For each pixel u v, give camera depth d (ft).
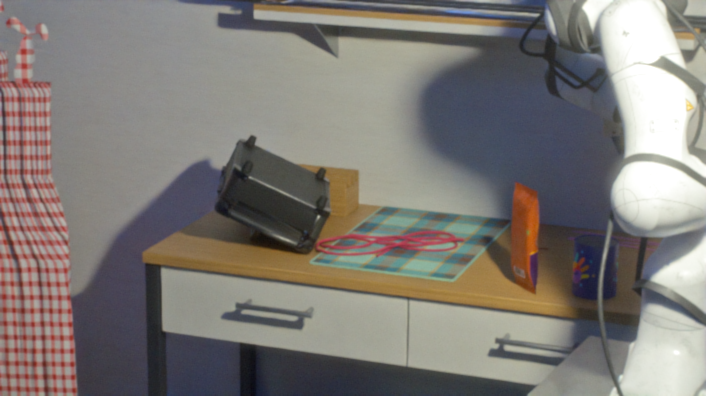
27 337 11.112
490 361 9.809
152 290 10.516
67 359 11.160
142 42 11.919
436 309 9.849
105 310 12.615
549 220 11.158
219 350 12.344
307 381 12.142
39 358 11.151
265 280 10.213
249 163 10.266
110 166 12.277
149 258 10.426
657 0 7.949
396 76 11.288
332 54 11.416
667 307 7.685
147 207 12.253
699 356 7.704
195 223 11.077
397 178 11.477
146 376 12.634
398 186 11.489
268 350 12.193
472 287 9.813
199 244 10.606
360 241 10.667
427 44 11.150
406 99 11.305
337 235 10.838
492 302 9.666
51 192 10.850
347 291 10.030
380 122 11.416
